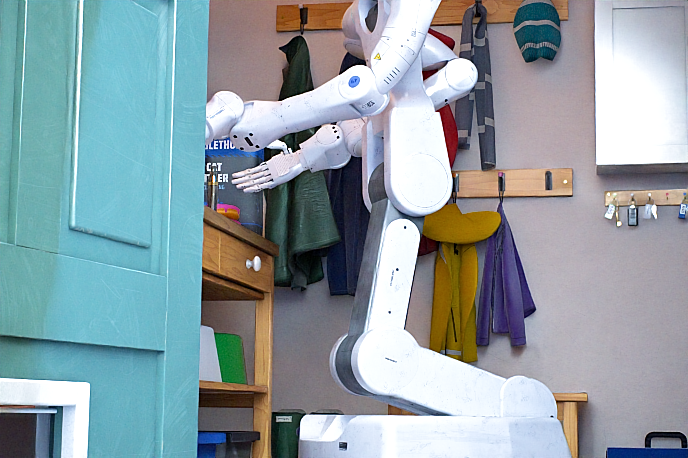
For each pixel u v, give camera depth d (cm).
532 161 441.5
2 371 149.7
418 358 307.6
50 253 157.5
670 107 419.4
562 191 436.7
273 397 445.9
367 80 298.3
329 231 431.7
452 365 310.2
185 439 187.6
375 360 304.1
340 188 442.9
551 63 444.8
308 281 448.2
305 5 460.5
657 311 428.1
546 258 436.4
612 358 428.5
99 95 170.1
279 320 449.1
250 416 446.4
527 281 436.5
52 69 159.4
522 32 437.2
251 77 462.3
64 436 160.4
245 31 465.0
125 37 176.9
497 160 443.6
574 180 438.3
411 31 299.3
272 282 390.0
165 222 185.6
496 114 445.7
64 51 162.0
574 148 439.7
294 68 449.8
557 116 442.1
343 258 440.1
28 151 154.0
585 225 435.7
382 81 299.7
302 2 462.8
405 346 306.9
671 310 427.3
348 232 435.2
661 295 428.5
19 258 151.6
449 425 291.7
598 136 421.3
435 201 314.0
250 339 449.9
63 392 157.5
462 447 291.9
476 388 311.5
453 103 448.7
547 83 444.1
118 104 174.5
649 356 426.6
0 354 149.5
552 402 317.6
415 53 301.1
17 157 152.4
